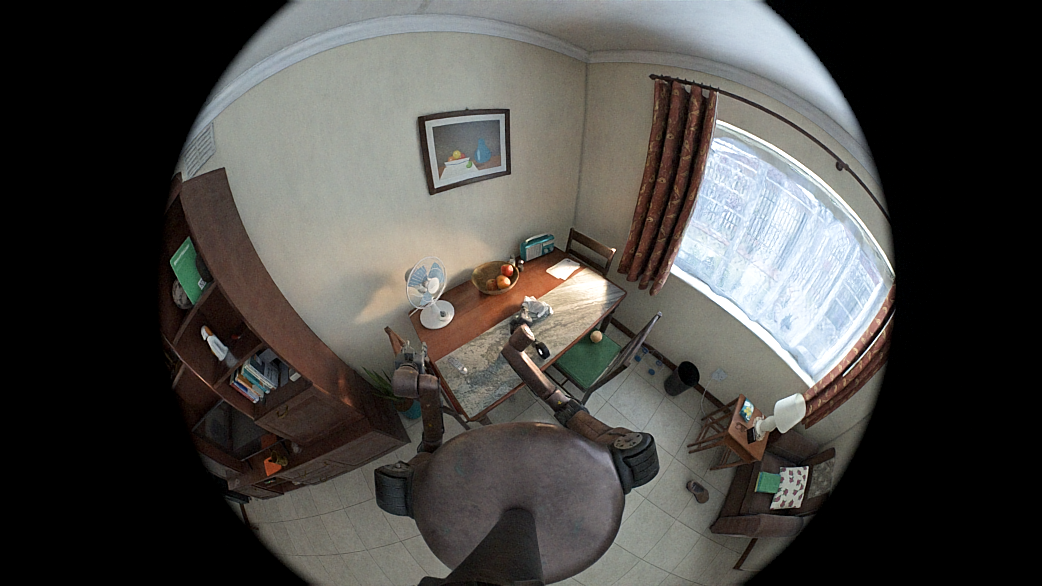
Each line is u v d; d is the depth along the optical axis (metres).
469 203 1.112
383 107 0.536
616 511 0.181
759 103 0.308
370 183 0.699
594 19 0.391
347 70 0.313
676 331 1.447
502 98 0.837
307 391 0.509
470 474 0.240
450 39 0.469
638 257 1.293
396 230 0.909
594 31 0.509
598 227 1.682
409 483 0.231
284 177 0.383
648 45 0.498
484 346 1.020
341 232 0.708
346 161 0.567
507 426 0.325
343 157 0.548
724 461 0.766
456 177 0.964
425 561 0.426
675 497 0.748
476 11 0.350
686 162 0.763
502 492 0.219
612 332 1.957
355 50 0.266
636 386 1.526
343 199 0.644
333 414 0.653
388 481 0.222
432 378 0.524
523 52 0.691
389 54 0.378
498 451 0.276
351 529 0.421
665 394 1.430
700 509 0.575
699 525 0.458
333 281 0.774
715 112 0.489
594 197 1.568
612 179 1.362
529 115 0.994
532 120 1.027
